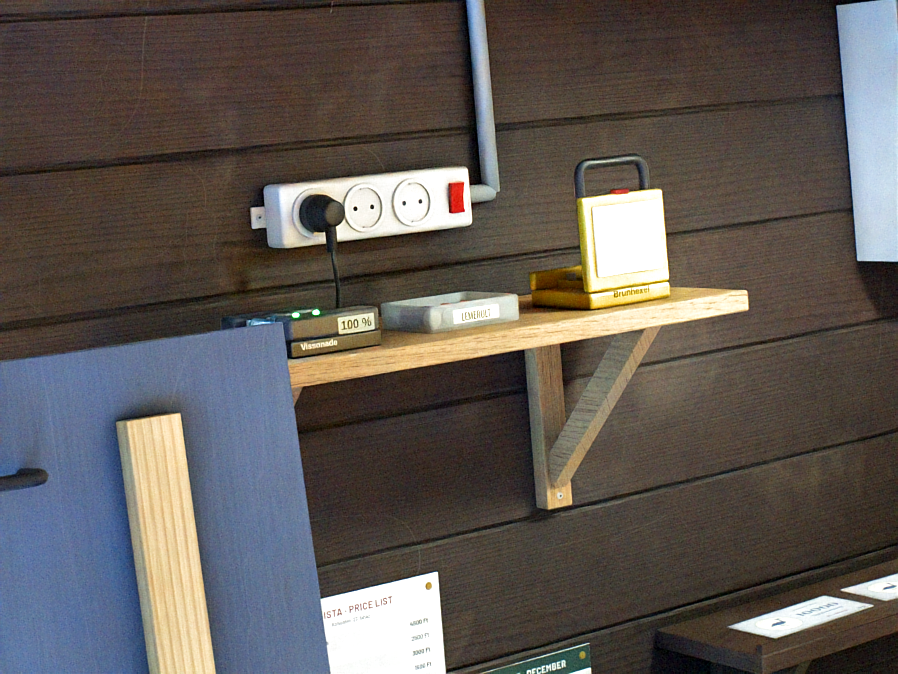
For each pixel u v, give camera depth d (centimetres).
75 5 170.7
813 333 216.2
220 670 126.7
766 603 206.9
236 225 177.9
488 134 190.9
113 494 124.9
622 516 199.8
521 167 195.2
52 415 123.7
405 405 186.5
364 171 185.5
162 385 128.0
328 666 130.8
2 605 119.9
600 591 197.8
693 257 206.6
